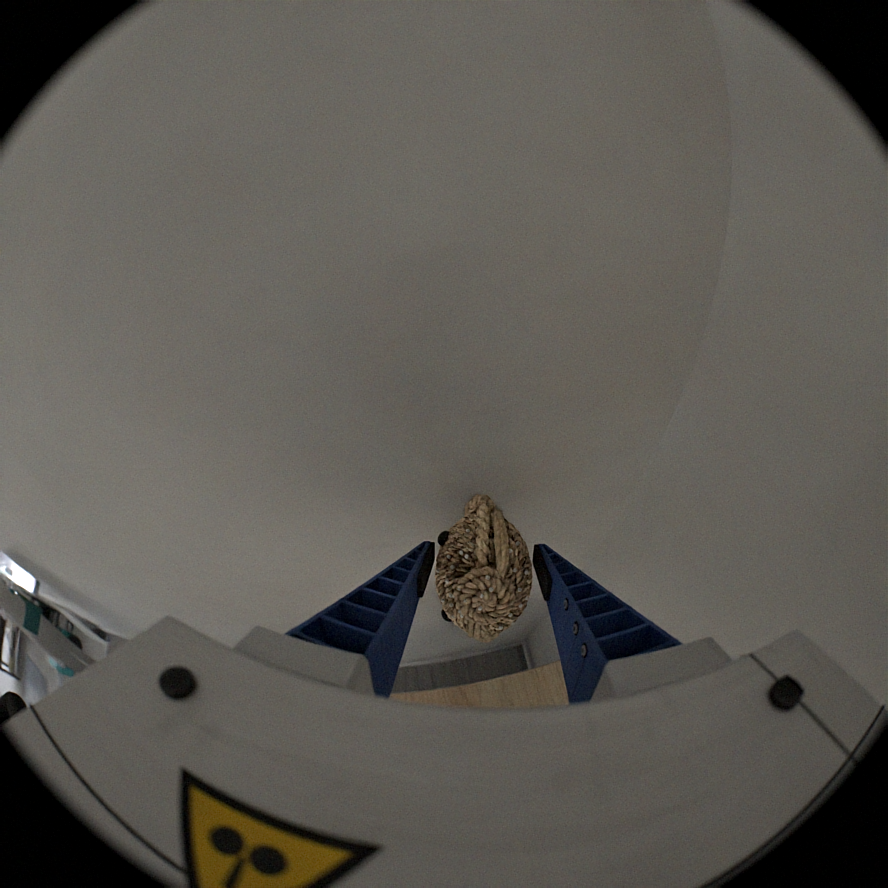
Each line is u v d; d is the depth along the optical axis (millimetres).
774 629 65
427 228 71
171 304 66
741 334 86
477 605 103
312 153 50
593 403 130
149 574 197
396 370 102
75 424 77
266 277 71
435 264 79
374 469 135
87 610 453
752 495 93
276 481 130
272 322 81
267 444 114
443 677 881
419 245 74
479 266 81
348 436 119
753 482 92
